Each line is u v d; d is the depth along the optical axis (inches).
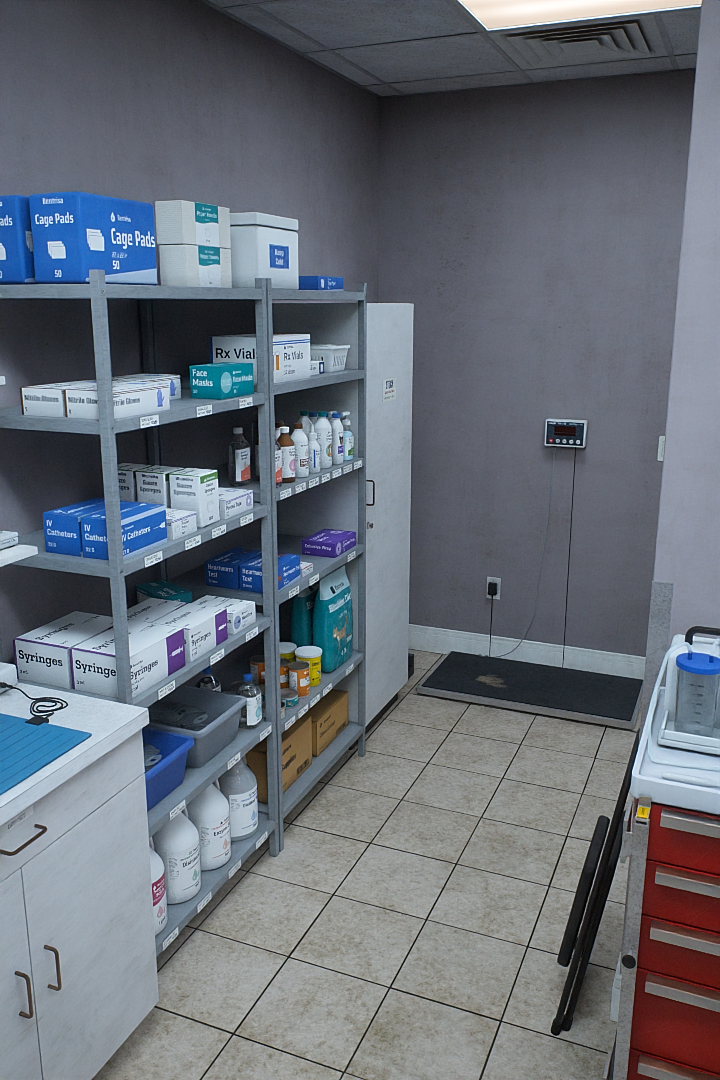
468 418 179.82
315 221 153.09
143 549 89.46
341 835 127.41
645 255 160.64
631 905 68.04
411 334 153.21
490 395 177.07
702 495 79.75
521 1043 91.58
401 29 129.84
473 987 99.08
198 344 124.39
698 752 72.12
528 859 121.89
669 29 129.74
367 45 137.41
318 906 112.38
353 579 144.07
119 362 109.22
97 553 87.04
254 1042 91.71
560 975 100.86
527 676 176.86
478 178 168.73
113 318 107.42
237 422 135.94
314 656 130.72
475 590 187.48
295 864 120.78
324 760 136.84
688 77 151.90
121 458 111.35
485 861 121.45
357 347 135.00
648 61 146.98
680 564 81.81
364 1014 95.31
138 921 86.90
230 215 107.70
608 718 159.34
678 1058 71.14
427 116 169.78
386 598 154.43
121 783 82.23
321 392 138.91
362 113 166.23
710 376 77.33
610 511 173.13
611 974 101.01
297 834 127.61
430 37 133.91
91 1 98.91
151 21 108.57
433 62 147.42
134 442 113.42
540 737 156.15
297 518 145.52
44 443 98.83
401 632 163.34
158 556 90.27
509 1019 94.67
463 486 183.41
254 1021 94.39
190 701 115.33
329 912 111.27
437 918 110.19
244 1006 96.40
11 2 88.76
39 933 73.88
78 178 99.71
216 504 101.43
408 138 172.05
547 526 178.55
